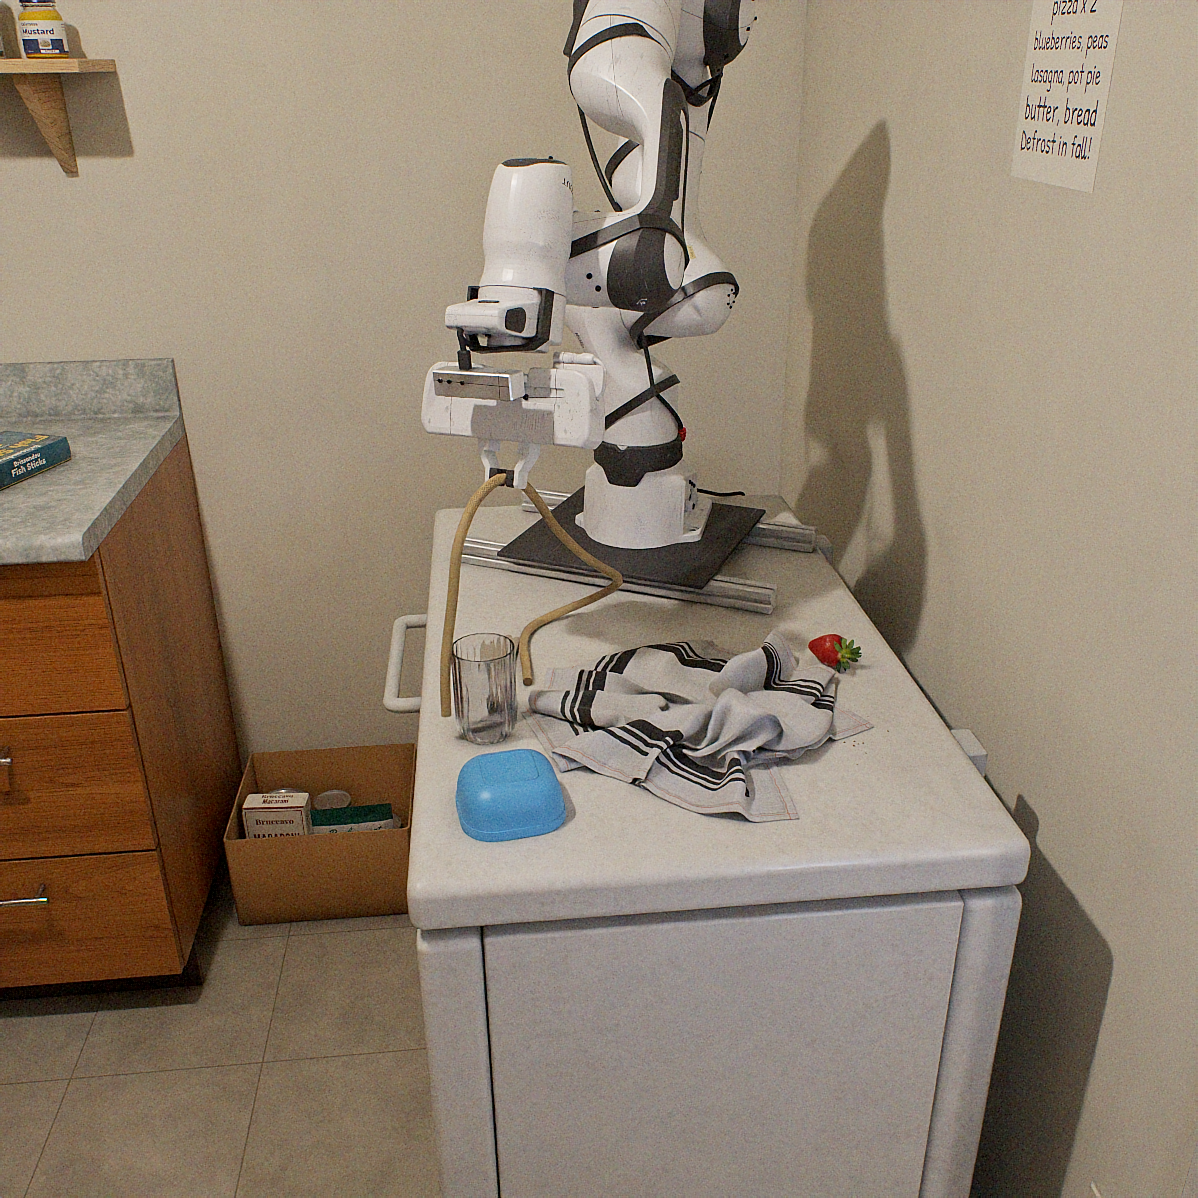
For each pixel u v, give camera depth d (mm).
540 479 2259
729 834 1057
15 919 1870
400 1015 1997
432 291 2089
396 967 2102
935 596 1519
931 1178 1215
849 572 1882
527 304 1108
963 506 1414
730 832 1060
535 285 1118
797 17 1961
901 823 1070
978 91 1312
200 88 1914
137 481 1841
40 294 2023
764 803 1098
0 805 1780
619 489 1562
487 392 1098
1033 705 1255
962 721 1451
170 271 2029
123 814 1809
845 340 1841
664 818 1080
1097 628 1113
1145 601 1028
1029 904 1290
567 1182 1161
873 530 1753
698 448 2265
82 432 2019
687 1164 1168
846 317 1830
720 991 1075
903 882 1043
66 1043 1947
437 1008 1049
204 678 2190
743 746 1134
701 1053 1106
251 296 2060
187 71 1902
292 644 2352
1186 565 964
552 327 1136
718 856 1028
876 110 1646
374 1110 1817
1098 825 1130
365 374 2139
